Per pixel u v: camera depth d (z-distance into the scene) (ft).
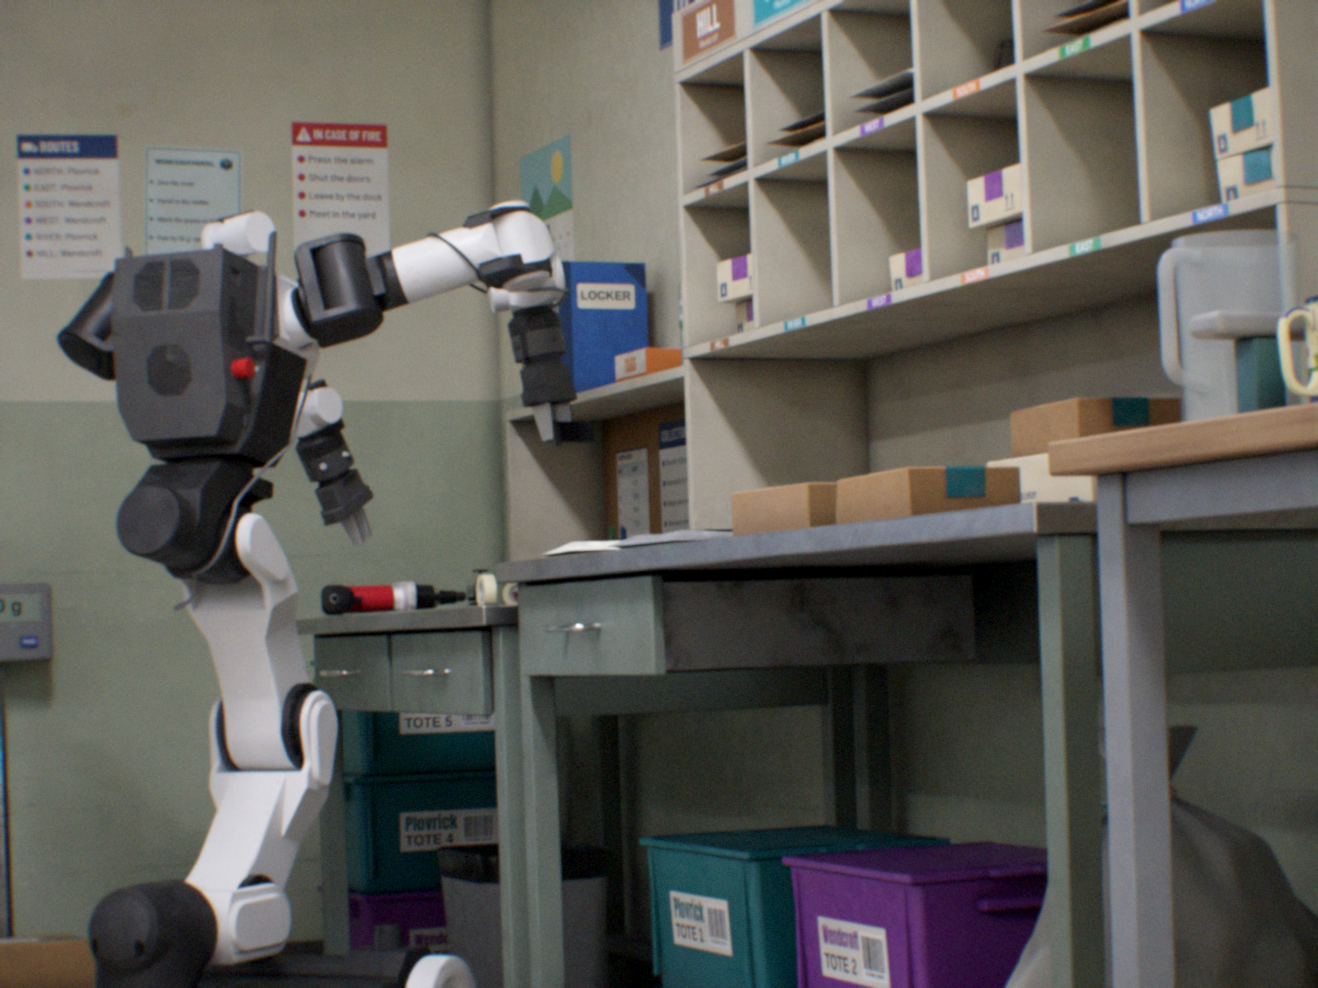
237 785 14.925
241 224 14.809
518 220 14.565
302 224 19.268
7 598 17.990
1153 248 10.318
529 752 13.393
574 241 18.346
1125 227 10.958
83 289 18.663
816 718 15.105
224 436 14.268
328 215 19.343
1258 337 7.318
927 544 9.599
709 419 13.926
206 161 19.027
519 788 13.746
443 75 19.721
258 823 14.683
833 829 13.409
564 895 15.945
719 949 12.583
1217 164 9.874
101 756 18.553
